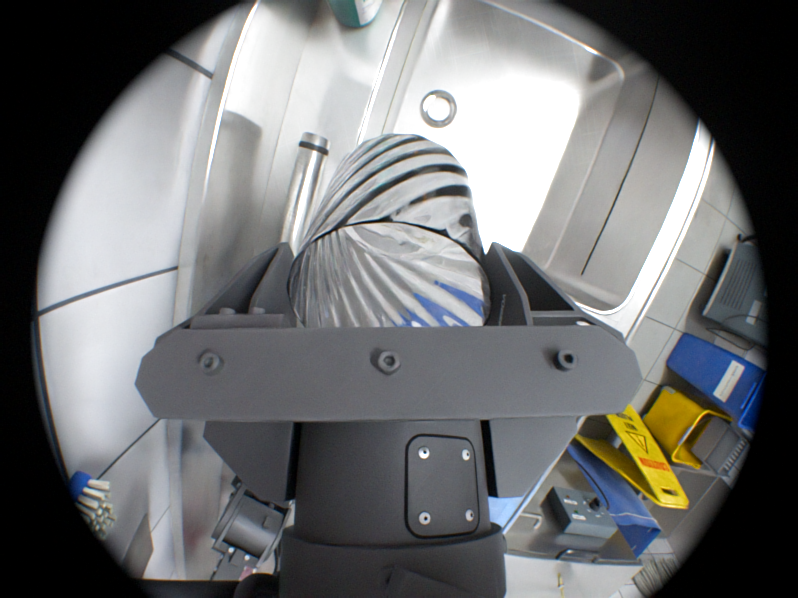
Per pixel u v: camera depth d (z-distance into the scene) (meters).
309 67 0.377
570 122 0.650
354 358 0.067
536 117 0.649
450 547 0.065
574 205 0.712
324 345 0.068
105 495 0.213
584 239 0.645
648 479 1.128
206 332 0.069
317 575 0.063
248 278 0.119
